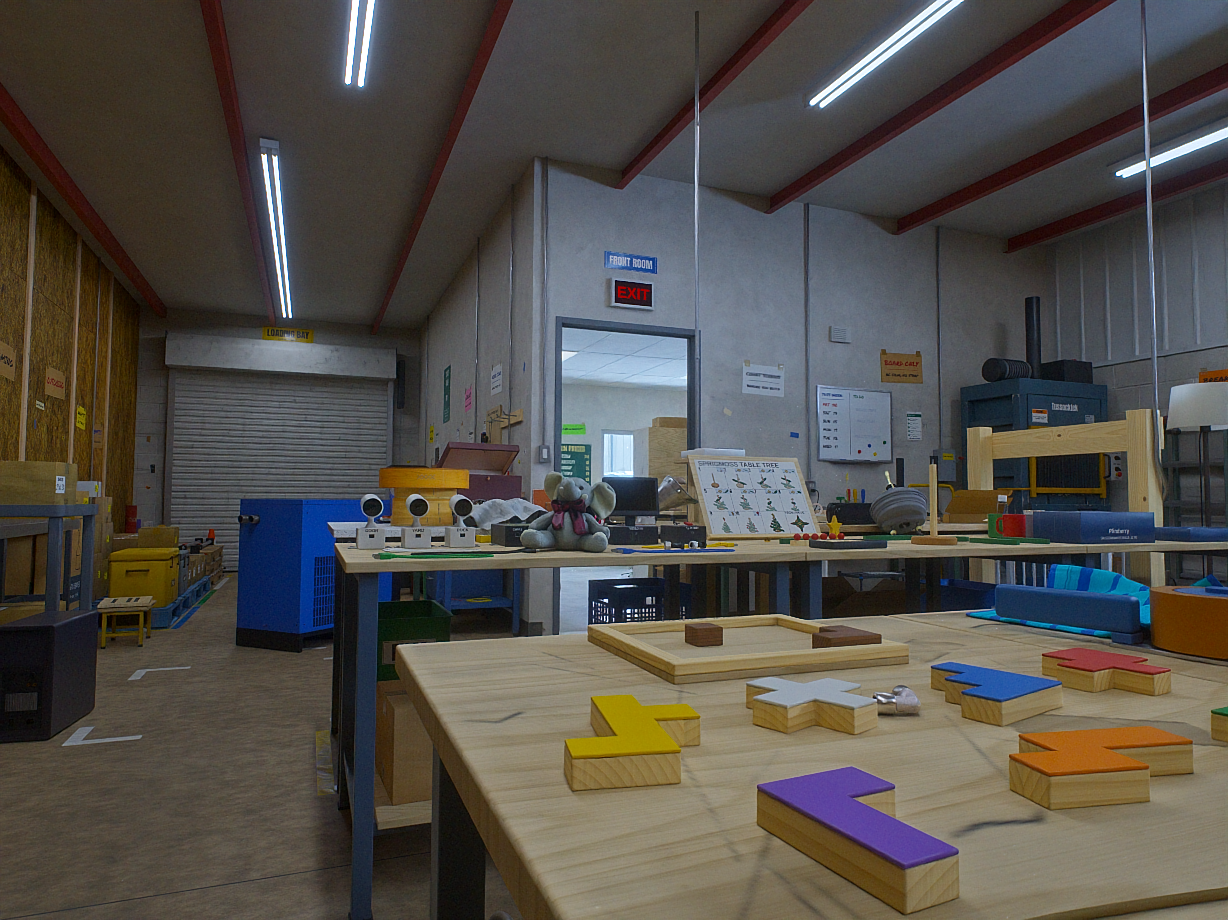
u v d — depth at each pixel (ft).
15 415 17.941
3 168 16.876
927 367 20.961
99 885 5.869
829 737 1.406
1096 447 11.907
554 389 17.024
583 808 1.074
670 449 25.819
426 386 31.657
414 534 6.884
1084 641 2.406
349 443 32.971
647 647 2.002
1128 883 0.871
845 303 20.048
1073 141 16.018
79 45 13.027
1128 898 0.838
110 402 26.428
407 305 30.276
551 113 15.219
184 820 7.065
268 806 7.399
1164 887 0.862
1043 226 21.197
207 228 21.797
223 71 13.017
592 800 1.103
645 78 13.940
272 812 7.257
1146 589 2.897
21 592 16.504
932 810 1.075
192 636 16.532
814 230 19.794
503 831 1.022
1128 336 20.459
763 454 18.924
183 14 12.177
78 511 11.453
